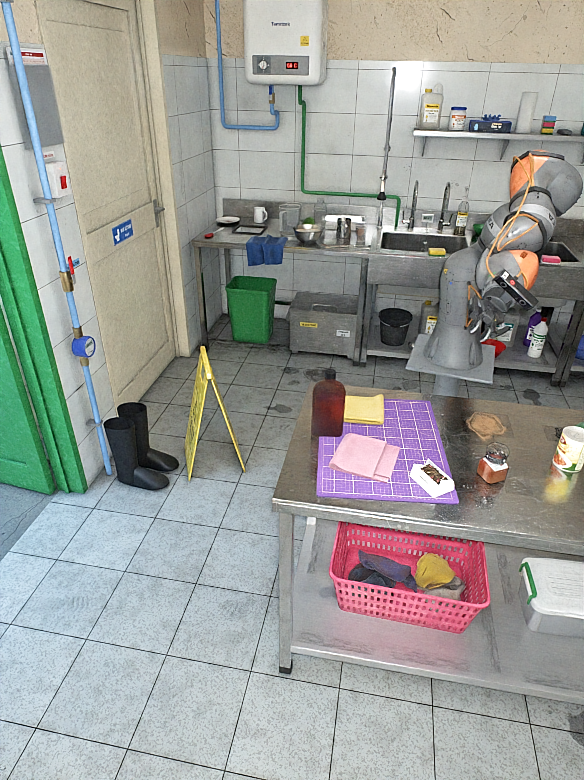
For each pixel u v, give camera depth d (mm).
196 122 3322
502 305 1364
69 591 1998
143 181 2926
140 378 3133
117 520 2318
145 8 2614
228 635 1853
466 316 1961
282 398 3207
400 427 1580
